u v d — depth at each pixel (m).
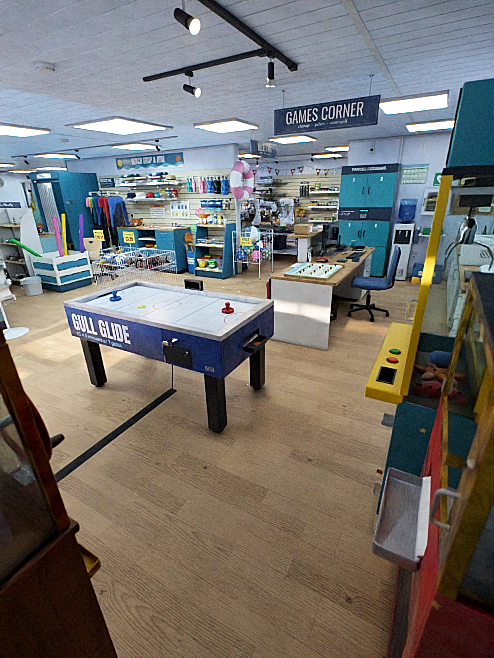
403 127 4.664
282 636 1.274
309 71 2.298
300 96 2.925
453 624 0.591
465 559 0.530
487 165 0.930
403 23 1.650
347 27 1.674
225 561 1.536
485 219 5.301
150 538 1.647
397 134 5.301
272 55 1.888
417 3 1.469
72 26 1.589
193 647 1.250
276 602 1.379
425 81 2.593
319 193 9.806
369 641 1.253
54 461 2.137
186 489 1.911
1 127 3.723
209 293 2.776
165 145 5.846
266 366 3.205
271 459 2.106
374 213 5.652
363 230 5.836
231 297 2.679
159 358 2.298
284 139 5.250
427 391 1.328
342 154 8.411
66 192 7.119
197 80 2.422
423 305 1.141
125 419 2.513
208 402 2.242
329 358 3.322
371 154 5.744
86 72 2.200
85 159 7.649
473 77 2.527
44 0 1.369
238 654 1.228
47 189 7.318
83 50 1.860
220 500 1.838
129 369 3.218
